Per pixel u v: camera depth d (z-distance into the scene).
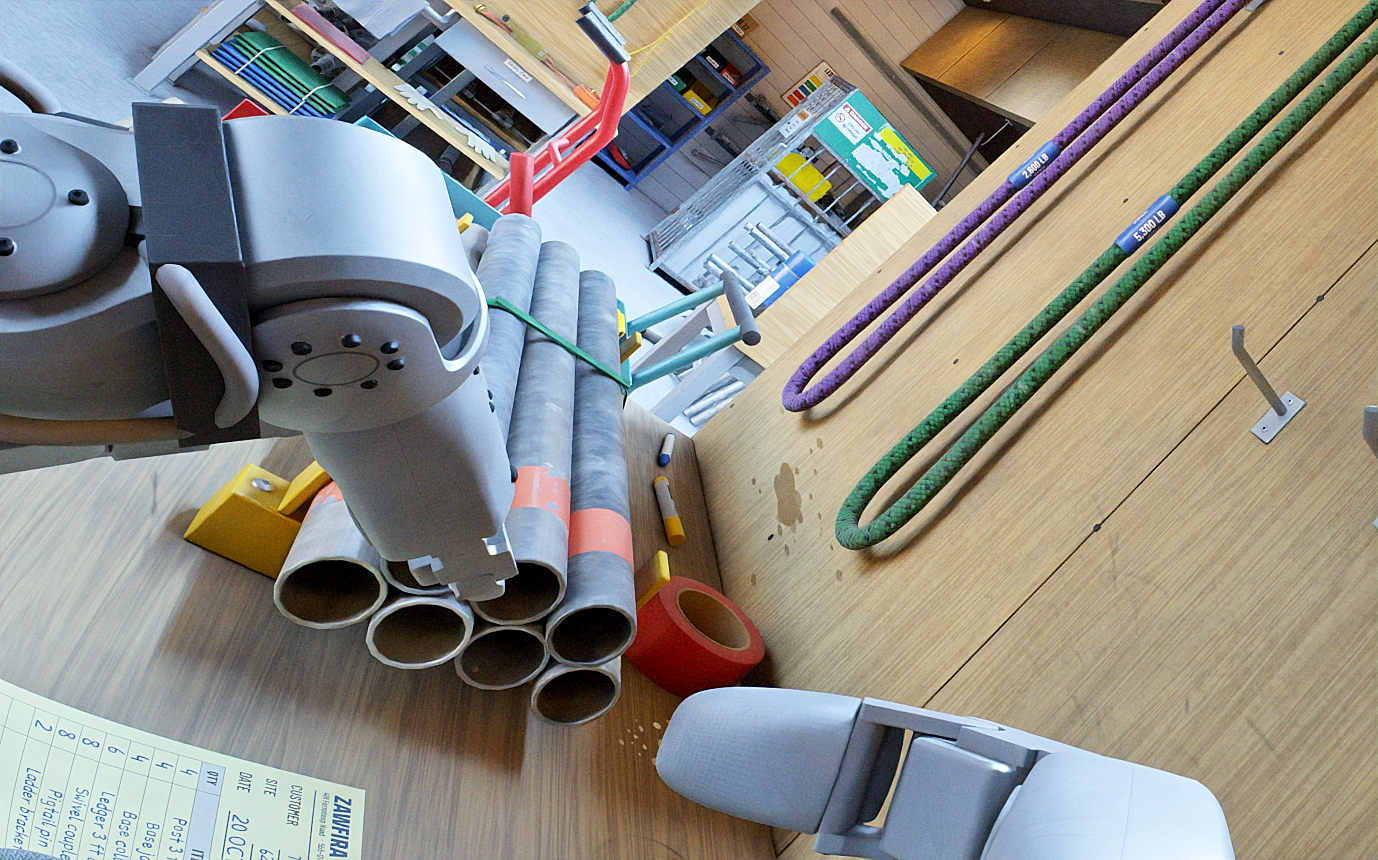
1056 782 0.129
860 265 2.097
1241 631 0.639
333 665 0.530
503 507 0.285
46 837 0.332
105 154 0.173
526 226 1.031
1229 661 0.629
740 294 1.571
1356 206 0.890
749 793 0.160
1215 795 0.571
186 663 0.454
